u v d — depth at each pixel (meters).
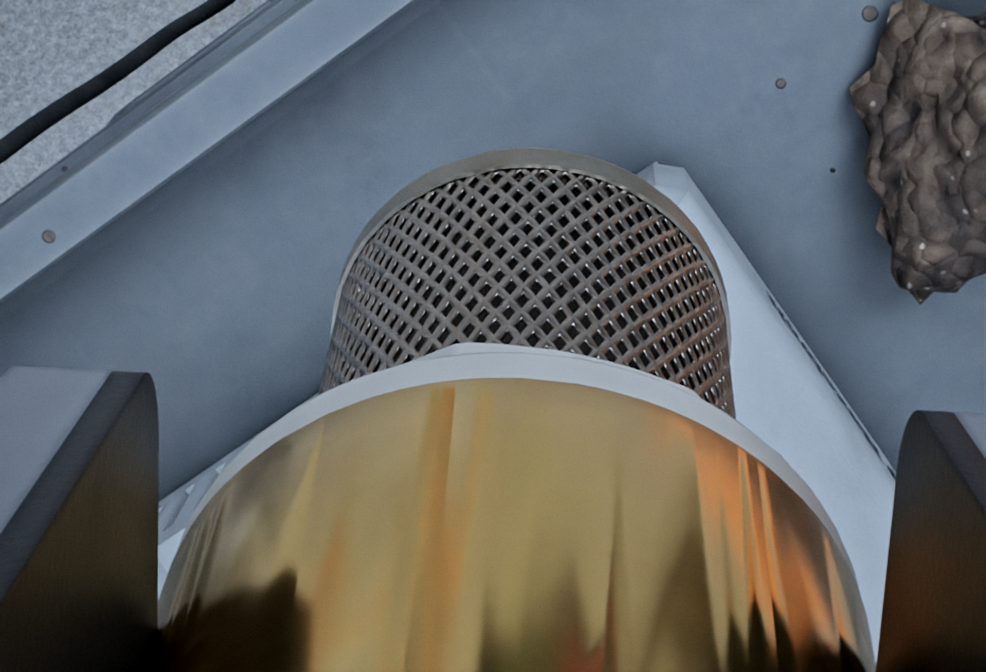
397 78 0.457
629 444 0.106
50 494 0.083
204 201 0.467
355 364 0.132
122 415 0.095
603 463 0.104
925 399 0.473
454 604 0.093
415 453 0.104
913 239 0.437
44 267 0.426
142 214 0.468
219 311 0.474
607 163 0.149
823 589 0.107
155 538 0.106
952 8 0.448
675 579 0.097
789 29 0.451
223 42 0.761
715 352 0.140
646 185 0.149
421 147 0.461
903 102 0.440
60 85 1.274
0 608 0.072
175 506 0.462
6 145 0.634
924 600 0.098
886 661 0.106
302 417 0.113
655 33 0.452
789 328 0.448
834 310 0.468
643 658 0.091
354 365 0.132
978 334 0.468
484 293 0.155
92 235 0.424
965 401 0.473
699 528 0.102
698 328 0.139
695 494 0.104
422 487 0.101
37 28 1.264
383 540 0.098
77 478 0.085
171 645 0.103
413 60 0.456
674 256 0.144
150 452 0.103
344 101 0.459
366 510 0.101
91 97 0.693
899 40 0.441
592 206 0.143
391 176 0.463
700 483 0.105
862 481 0.440
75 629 0.086
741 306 0.430
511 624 0.091
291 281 0.471
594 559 0.096
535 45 0.454
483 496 0.100
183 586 0.108
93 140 0.773
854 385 0.473
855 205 0.461
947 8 0.448
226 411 0.480
